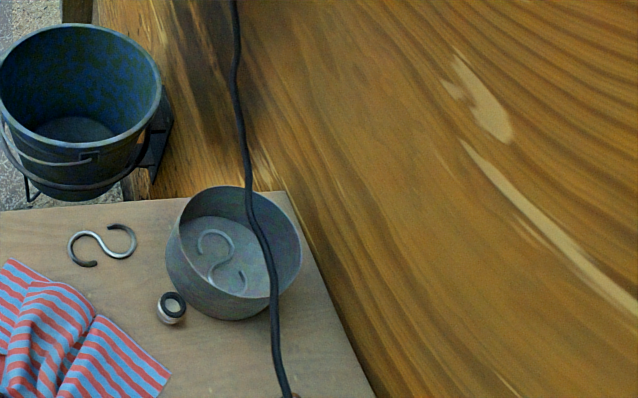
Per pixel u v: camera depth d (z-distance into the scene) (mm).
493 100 283
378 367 389
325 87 429
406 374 364
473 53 292
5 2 2038
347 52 396
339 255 425
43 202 1464
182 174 861
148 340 416
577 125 257
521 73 272
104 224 480
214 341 416
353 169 399
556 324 277
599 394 275
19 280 444
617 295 258
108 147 758
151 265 456
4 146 903
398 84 344
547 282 275
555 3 262
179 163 874
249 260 457
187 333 420
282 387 339
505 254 287
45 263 455
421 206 332
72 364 395
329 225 437
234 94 434
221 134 672
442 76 310
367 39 372
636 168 246
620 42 247
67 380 378
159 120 945
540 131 267
